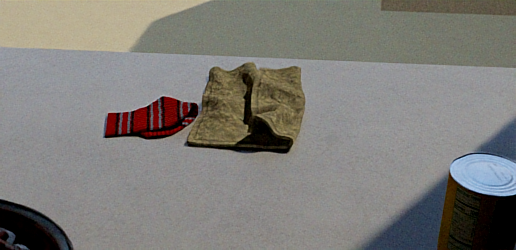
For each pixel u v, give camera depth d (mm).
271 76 1059
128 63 1134
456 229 662
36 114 981
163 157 876
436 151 882
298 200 791
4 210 285
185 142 908
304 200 791
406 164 856
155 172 845
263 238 731
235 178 832
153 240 730
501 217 635
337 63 1126
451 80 1065
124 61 1141
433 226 746
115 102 1011
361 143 901
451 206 661
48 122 960
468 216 645
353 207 778
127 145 903
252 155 878
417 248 714
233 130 926
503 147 889
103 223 757
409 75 1083
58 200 795
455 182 647
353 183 820
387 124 945
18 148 899
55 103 1010
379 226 747
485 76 1077
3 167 859
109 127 936
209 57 1152
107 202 791
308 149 889
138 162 866
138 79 1080
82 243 727
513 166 666
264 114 904
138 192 808
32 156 881
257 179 830
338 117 964
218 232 741
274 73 1072
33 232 279
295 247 717
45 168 856
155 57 1154
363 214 766
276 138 906
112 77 1087
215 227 748
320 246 718
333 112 977
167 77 1085
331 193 802
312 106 994
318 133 925
